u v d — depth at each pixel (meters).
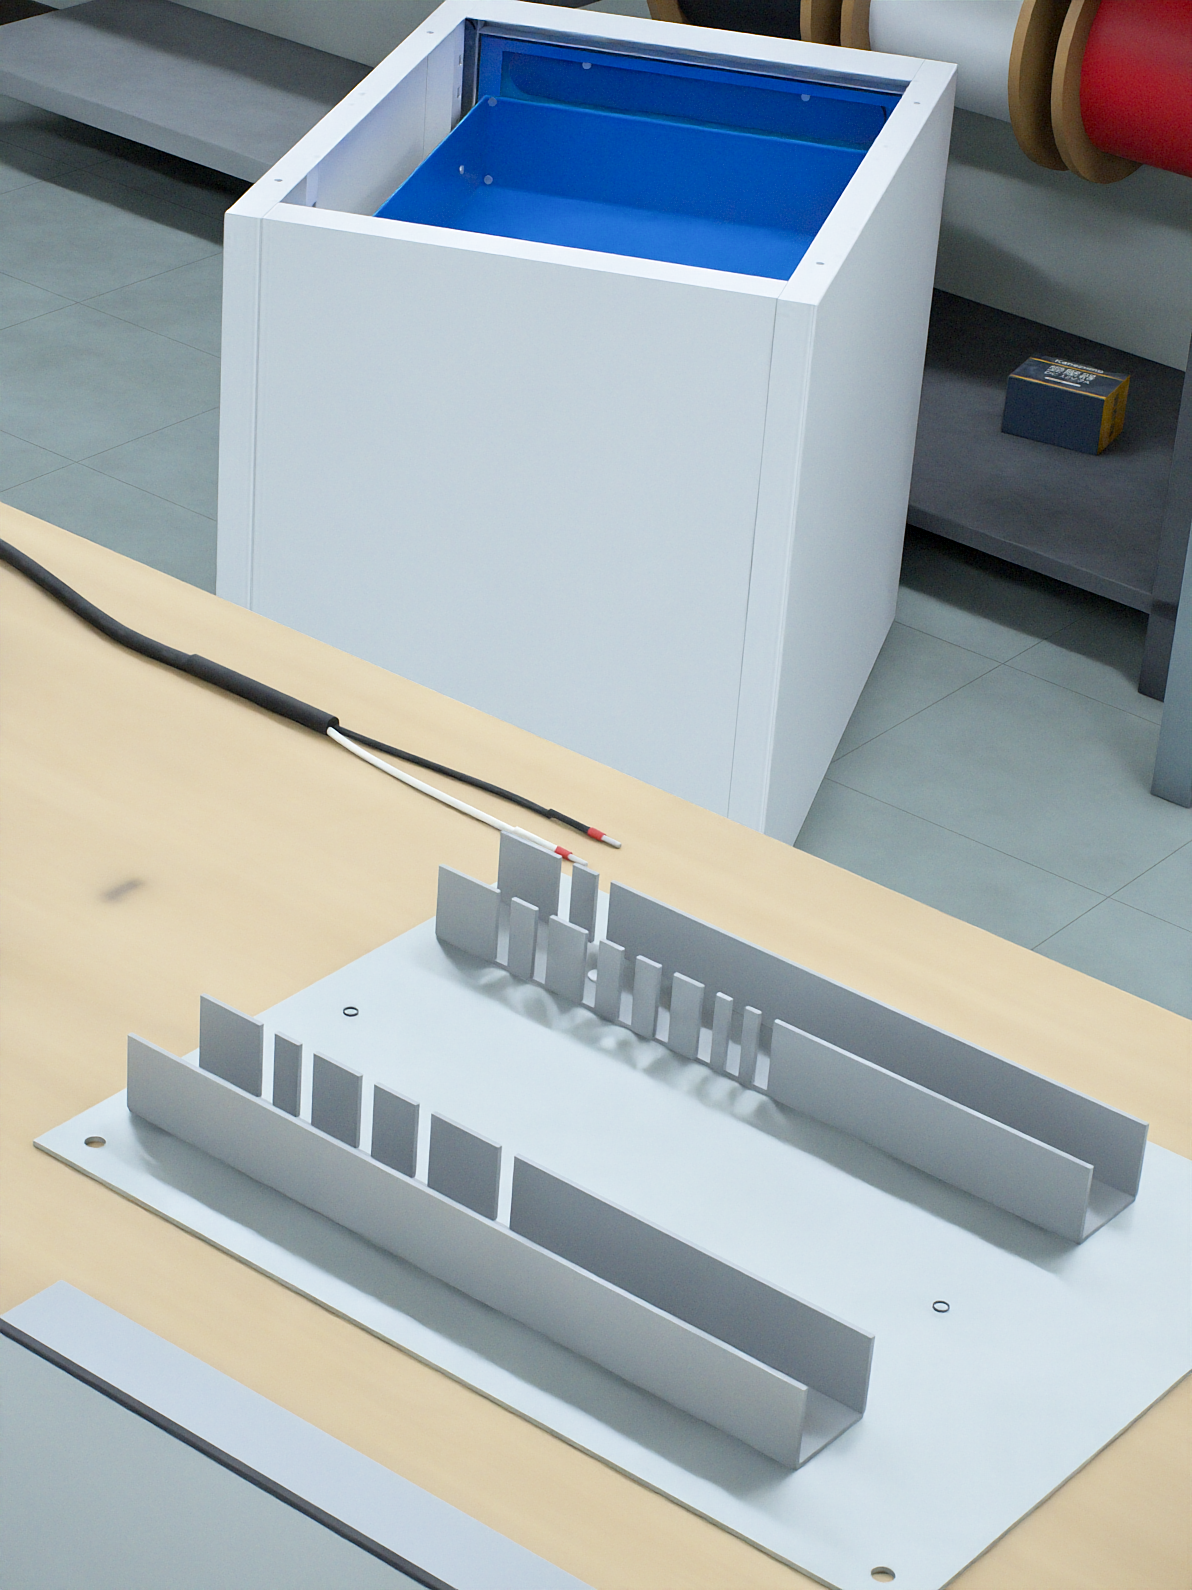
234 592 3.045
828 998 1.297
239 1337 1.152
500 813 1.447
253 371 2.951
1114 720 3.443
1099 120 3.498
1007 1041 1.329
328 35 4.526
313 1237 1.196
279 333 2.932
